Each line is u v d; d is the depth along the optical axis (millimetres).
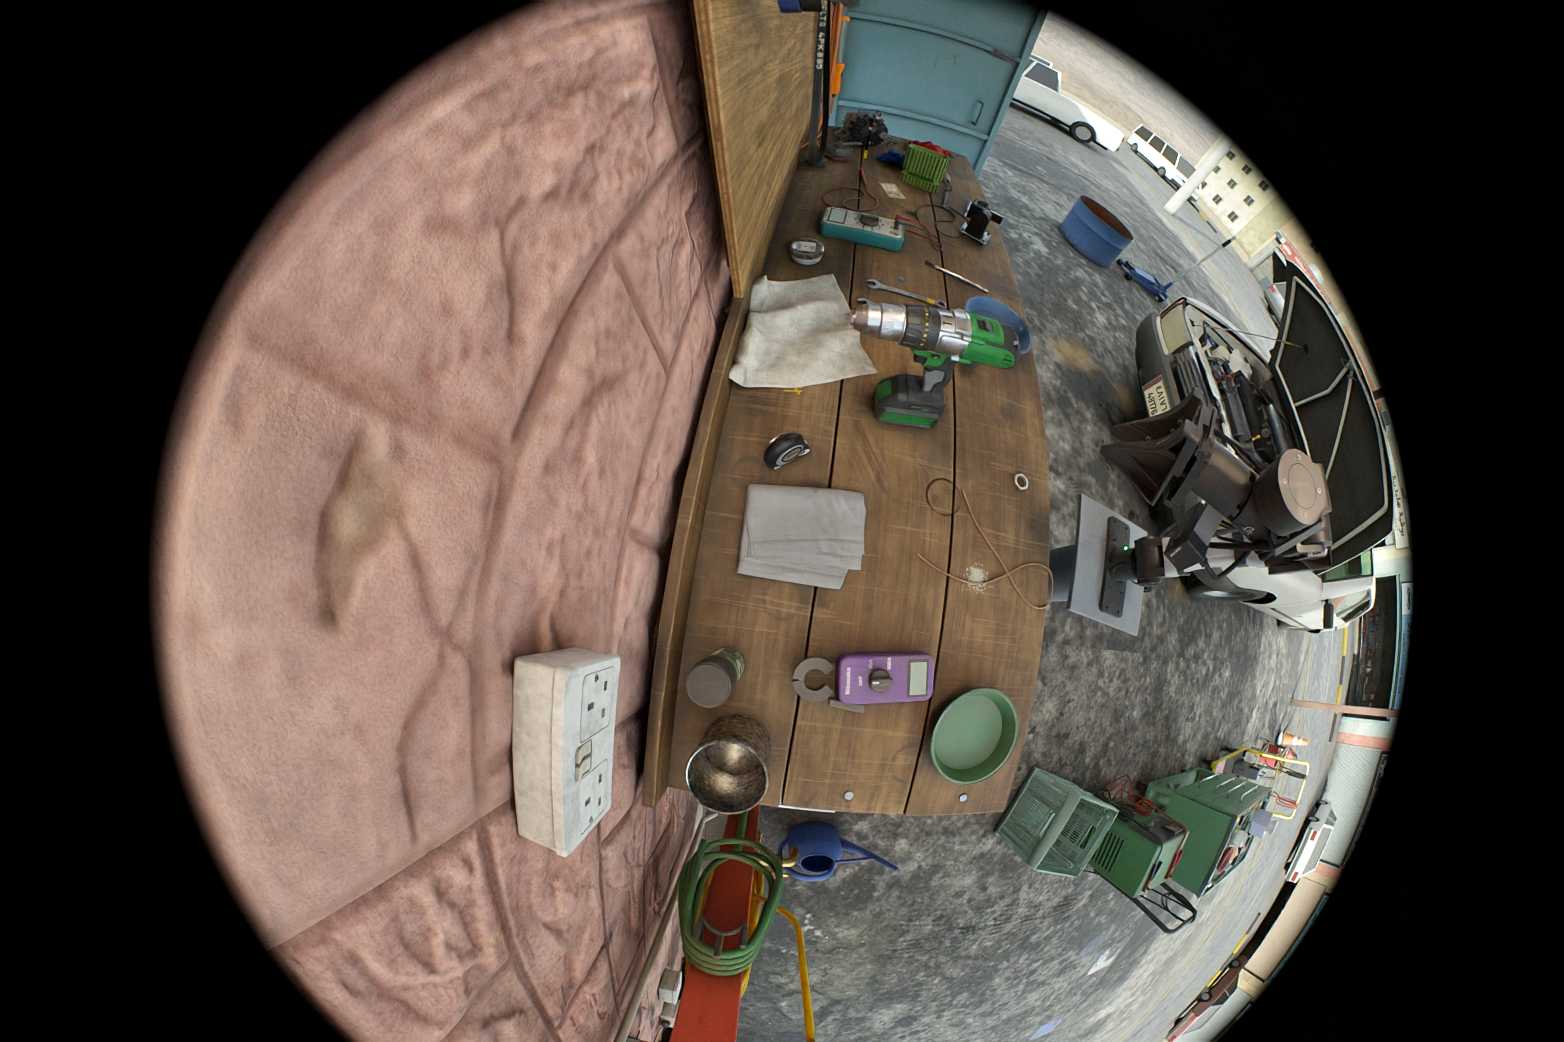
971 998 1212
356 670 80
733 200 271
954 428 552
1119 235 1189
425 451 111
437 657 131
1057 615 1400
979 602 526
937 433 545
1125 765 1339
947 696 516
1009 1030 1137
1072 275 1573
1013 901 1287
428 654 124
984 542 533
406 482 104
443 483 125
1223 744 1314
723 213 287
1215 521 190
